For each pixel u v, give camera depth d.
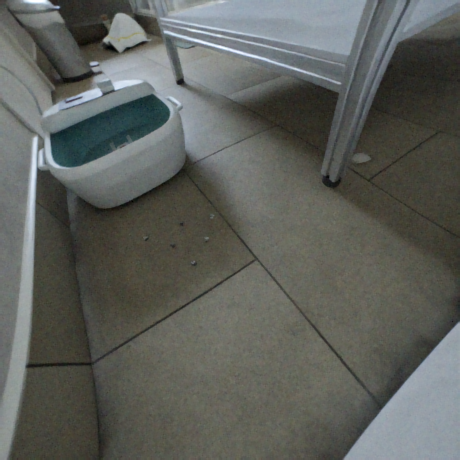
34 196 0.374
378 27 0.223
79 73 1.144
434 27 0.966
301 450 0.210
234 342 0.281
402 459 0.156
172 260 0.368
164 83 0.936
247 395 0.242
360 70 0.264
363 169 0.451
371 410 0.222
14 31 1.143
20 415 0.182
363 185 0.423
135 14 1.993
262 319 0.295
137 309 0.322
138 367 0.272
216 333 0.290
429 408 0.174
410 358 0.245
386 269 0.314
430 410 0.172
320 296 0.304
